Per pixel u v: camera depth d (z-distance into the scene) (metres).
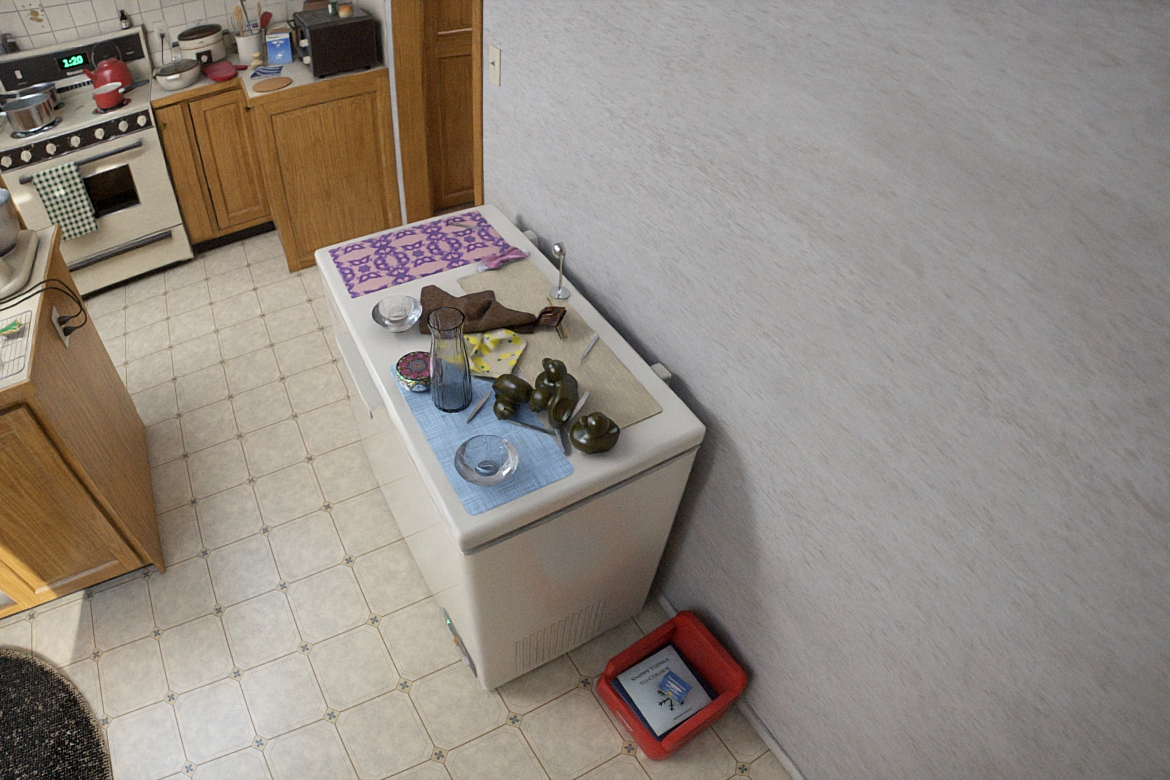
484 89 1.808
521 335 1.407
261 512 2.001
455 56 2.879
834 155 0.862
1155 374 0.536
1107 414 0.600
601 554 1.379
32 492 1.294
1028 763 0.800
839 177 0.869
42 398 1.228
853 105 0.798
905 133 0.743
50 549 1.424
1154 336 0.527
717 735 1.588
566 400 1.165
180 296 2.790
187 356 2.501
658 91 1.153
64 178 2.237
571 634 1.625
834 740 1.292
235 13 2.431
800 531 1.212
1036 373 0.680
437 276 1.551
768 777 1.495
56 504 1.358
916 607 0.976
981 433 0.782
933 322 0.807
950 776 0.969
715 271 1.198
